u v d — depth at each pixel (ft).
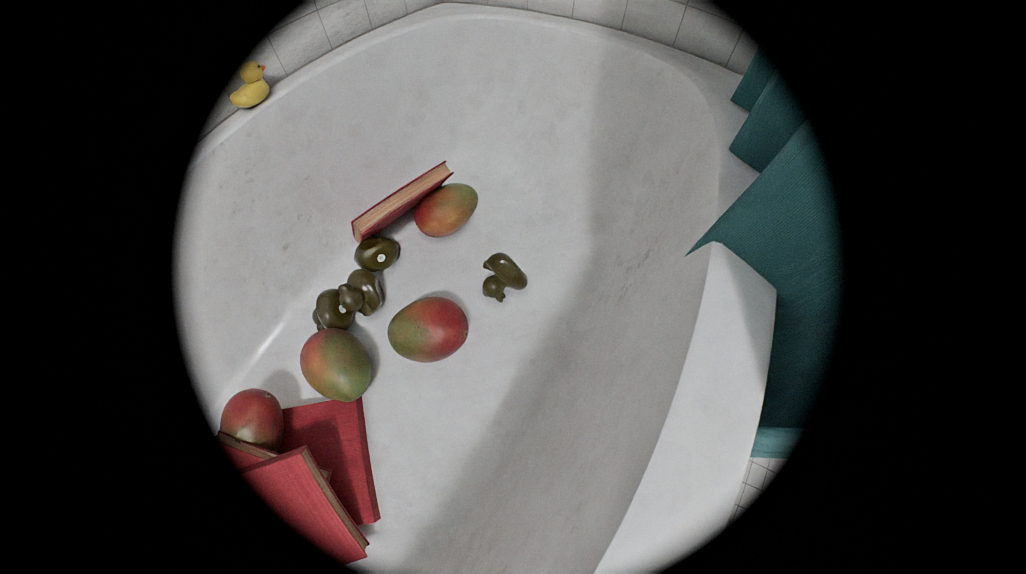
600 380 0.989
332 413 1.355
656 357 0.671
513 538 0.754
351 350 1.367
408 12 1.708
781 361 0.642
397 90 1.739
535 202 2.141
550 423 1.190
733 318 0.567
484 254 1.943
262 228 1.396
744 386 0.492
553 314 1.716
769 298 0.589
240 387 1.435
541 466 0.979
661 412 0.516
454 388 1.518
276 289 1.590
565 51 1.561
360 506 1.134
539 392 1.464
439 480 1.277
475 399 1.487
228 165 1.091
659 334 0.728
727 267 0.635
